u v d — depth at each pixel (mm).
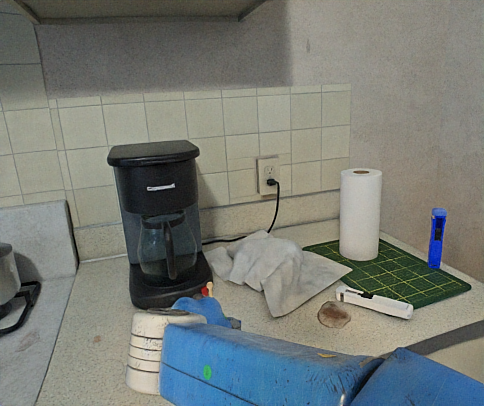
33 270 903
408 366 168
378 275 821
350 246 896
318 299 746
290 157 1129
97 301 785
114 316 726
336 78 1113
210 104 1006
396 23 1130
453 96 1219
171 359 281
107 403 508
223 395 226
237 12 916
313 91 1096
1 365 615
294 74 1066
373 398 154
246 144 1071
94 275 908
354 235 881
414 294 735
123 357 604
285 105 1078
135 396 519
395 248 956
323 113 1126
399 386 156
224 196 1091
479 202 1180
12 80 839
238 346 233
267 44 1018
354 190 850
